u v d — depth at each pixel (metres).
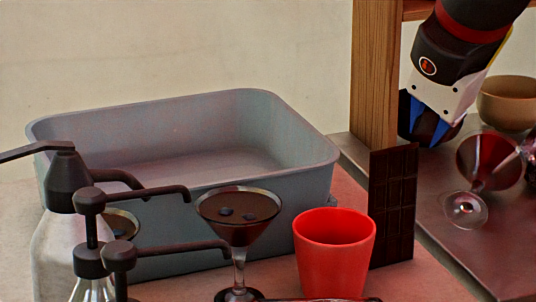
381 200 1.621
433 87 1.402
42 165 1.709
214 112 1.895
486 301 1.620
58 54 2.053
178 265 1.635
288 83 2.209
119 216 1.514
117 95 2.111
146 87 2.122
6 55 2.016
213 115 1.896
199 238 1.628
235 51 2.175
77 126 1.820
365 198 1.861
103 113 1.829
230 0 2.119
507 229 1.767
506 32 1.308
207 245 1.094
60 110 2.091
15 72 2.034
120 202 1.550
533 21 2.346
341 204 1.842
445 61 1.299
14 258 1.692
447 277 1.641
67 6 2.029
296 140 1.802
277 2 2.128
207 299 1.590
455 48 1.296
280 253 1.690
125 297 1.084
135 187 1.356
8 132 2.063
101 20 2.053
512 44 2.347
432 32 1.305
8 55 2.018
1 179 2.087
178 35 2.117
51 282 1.333
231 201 1.552
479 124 2.125
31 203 1.848
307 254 1.542
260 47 2.169
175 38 2.115
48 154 1.811
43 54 2.044
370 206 1.619
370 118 2.003
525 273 1.650
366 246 1.539
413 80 1.420
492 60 1.342
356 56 2.022
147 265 1.617
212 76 2.176
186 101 1.873
